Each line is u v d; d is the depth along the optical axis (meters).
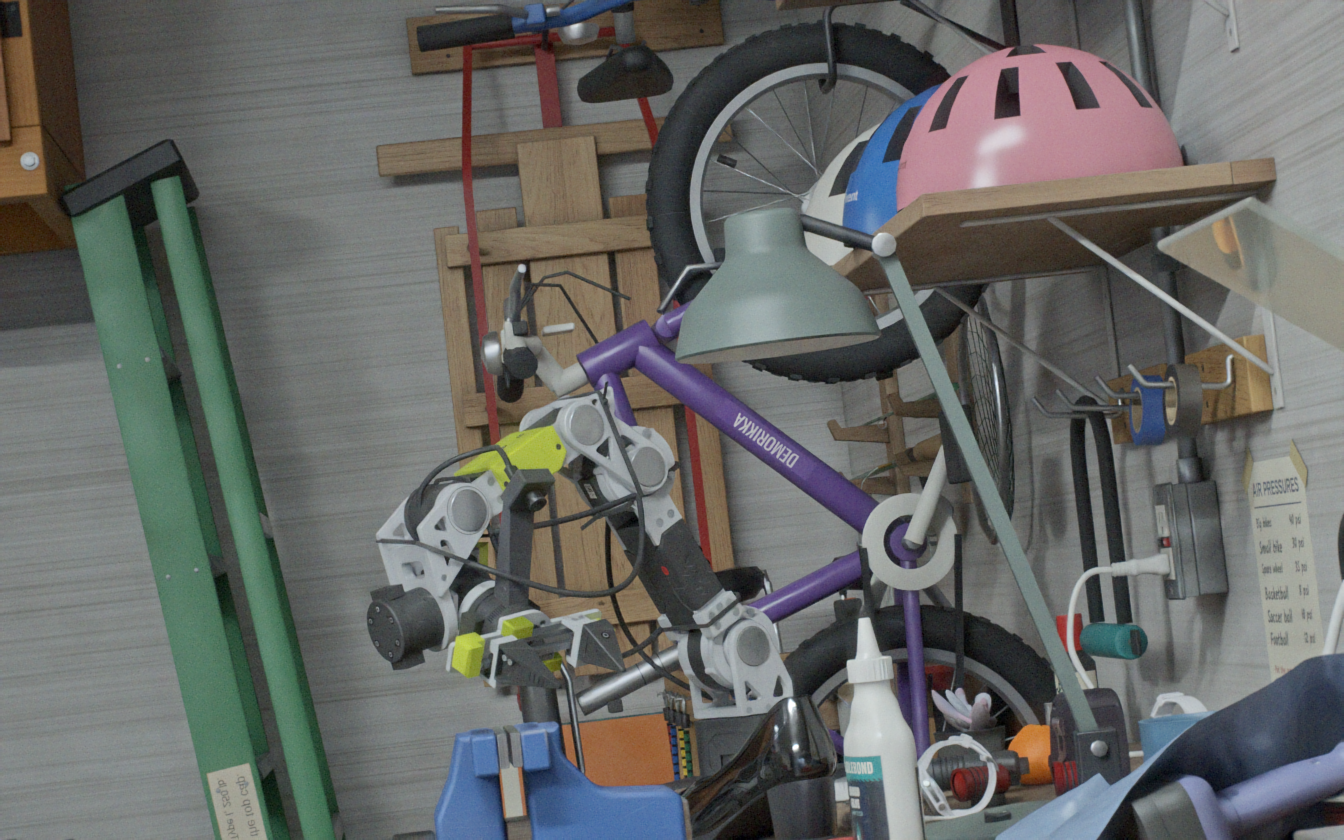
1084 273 3.276
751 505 5.047
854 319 2.262
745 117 5.086
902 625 3.459
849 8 4.582
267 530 4.632
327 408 4.996
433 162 4.968
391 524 2.817
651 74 4.326
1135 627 2.989
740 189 5.078
